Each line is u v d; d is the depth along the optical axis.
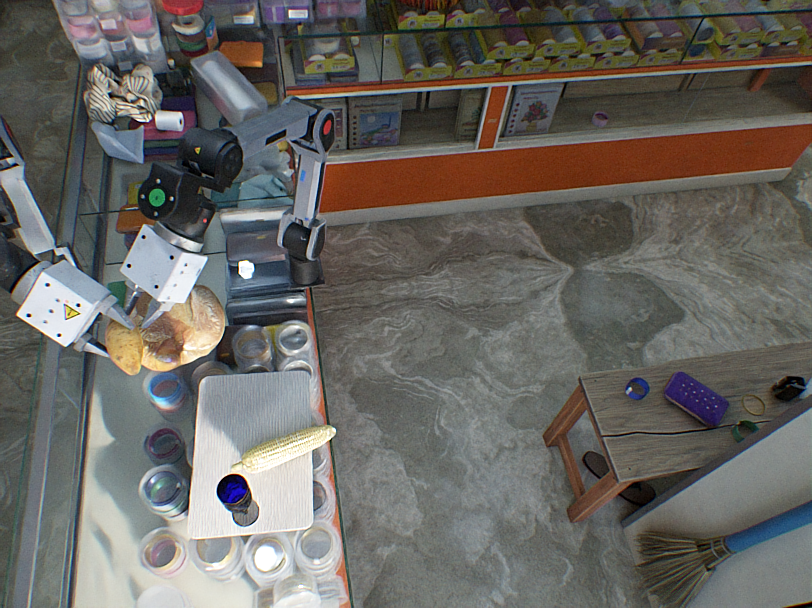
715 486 1.562
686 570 1.661
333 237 2.689
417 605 1.919
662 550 1.765
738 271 2.743
